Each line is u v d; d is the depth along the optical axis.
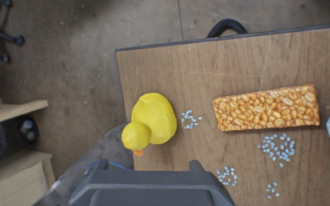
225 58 0.371
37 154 2.061
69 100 1.761
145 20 1.310
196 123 0.419
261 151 0.377
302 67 0.324
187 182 0.212
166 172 0.226
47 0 1.638
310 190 0.355
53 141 1.970
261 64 0.348
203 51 0.386
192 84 0.408
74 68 1.660
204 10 1.145
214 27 1.110
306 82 0.326
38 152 2.099
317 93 0.323
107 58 1.499
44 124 1.978
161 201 0.191
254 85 0.360
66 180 0.796
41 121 1.989
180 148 0.449
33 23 1.761
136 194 0.198
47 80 1.831
